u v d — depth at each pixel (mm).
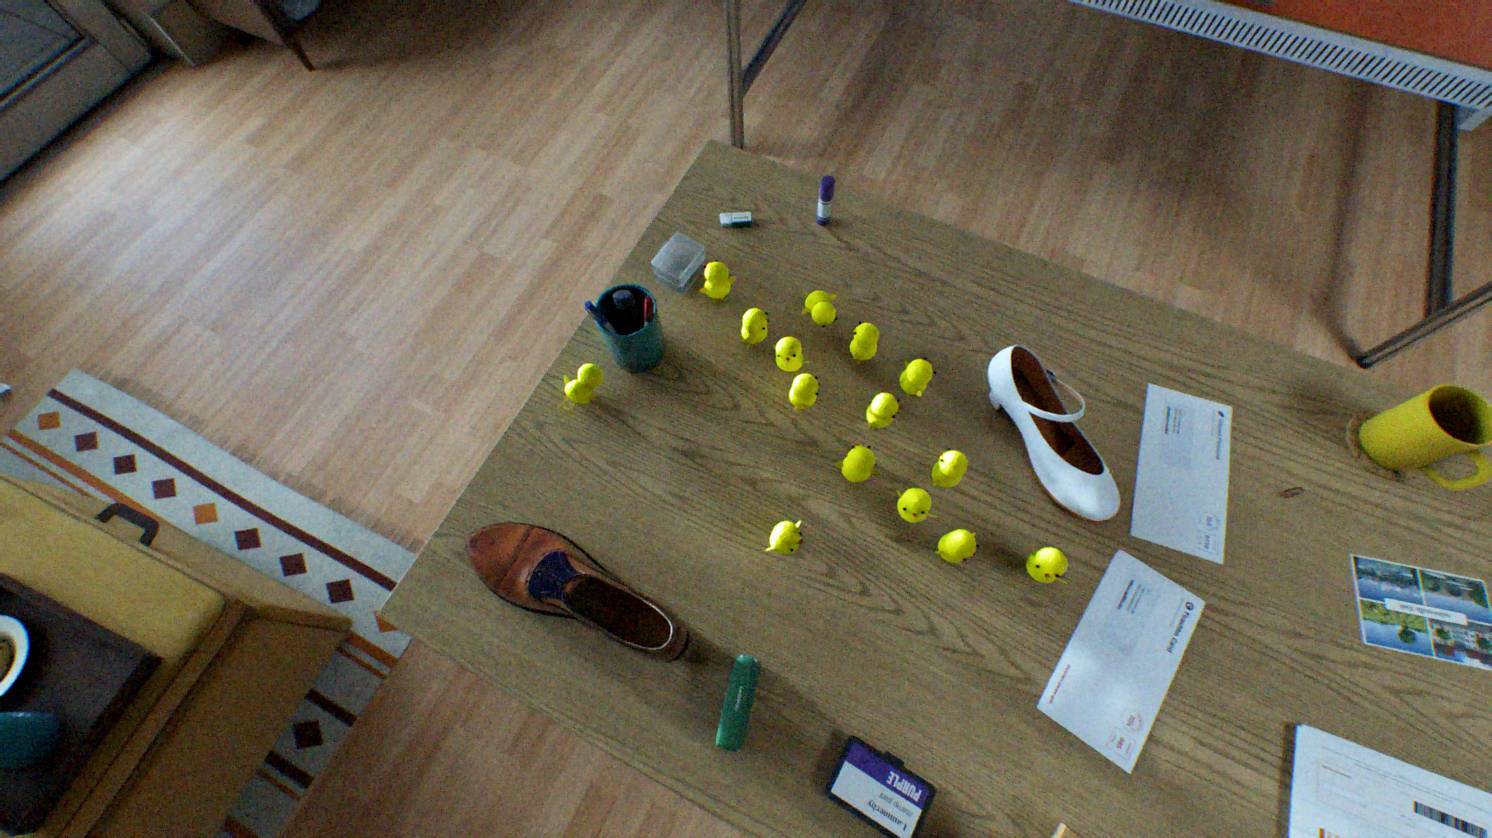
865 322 906
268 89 2172
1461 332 1728
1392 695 704
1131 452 822
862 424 843
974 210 1920
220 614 1067
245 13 2003
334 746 1360
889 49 2208
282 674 1252
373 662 1425
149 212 1963
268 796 1324
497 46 2243
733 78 1785
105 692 1002
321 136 2081
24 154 2025
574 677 724
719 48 2222
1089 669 718
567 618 750
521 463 828
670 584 764
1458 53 1080
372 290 1834
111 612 1061
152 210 1966
